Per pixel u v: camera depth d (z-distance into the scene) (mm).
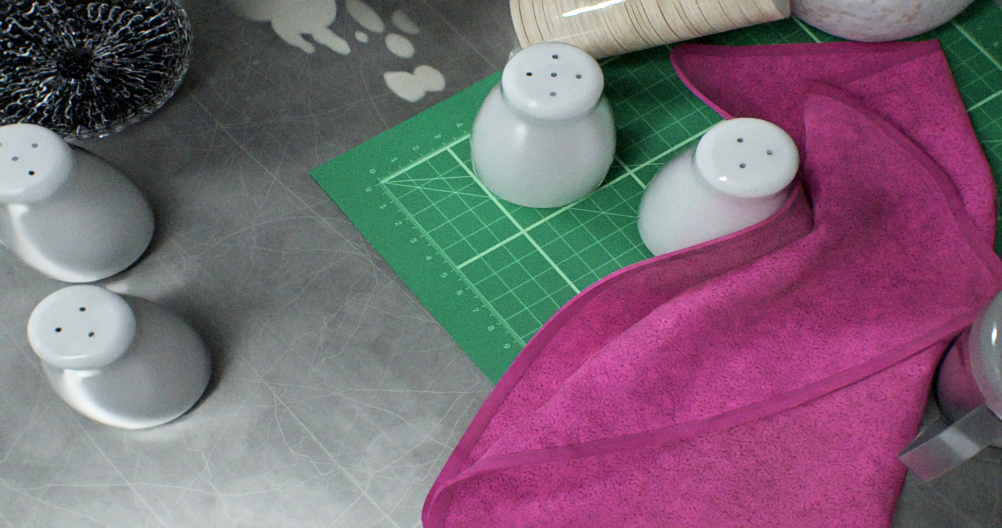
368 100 590
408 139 582
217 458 545
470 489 532
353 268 568
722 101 575
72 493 540
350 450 546
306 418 550
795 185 509
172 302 563
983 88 592
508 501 534
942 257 559
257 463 544
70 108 560
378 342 559
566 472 538
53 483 541
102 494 540
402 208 573
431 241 569
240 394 552
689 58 581
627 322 554
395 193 575
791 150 485
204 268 567
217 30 599
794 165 484
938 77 579
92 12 534
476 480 533
